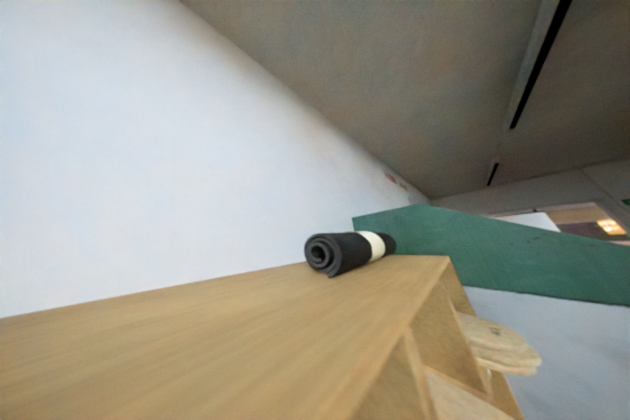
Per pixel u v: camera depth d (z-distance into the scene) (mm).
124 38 286
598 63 678
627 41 602
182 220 239
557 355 234
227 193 305
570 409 219
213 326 88
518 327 266
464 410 113
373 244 246
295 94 701
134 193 214
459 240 346
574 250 240
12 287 137
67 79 213
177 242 225
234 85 443
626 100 903
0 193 150
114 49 268
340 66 614
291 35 512
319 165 597
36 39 208
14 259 143
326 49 556
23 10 210
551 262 253
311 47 547
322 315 92
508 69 675
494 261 301
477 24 519
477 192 2705
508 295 281
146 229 209
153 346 73
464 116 933
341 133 931
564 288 240
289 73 625
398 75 665
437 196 2944
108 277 173
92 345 78
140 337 82
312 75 639
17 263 143
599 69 705
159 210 225
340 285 149
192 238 239
